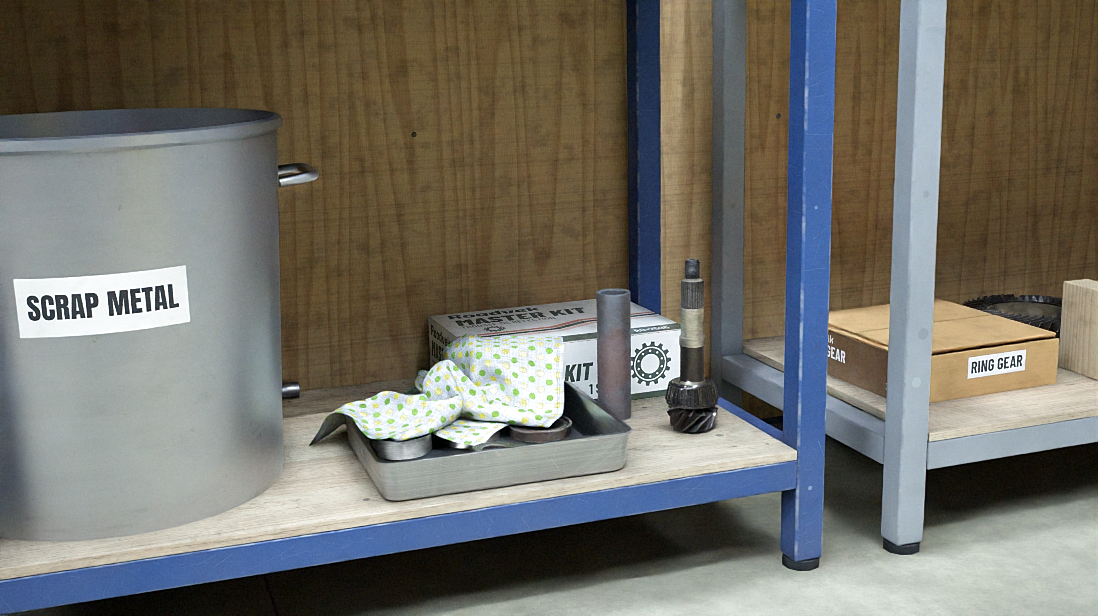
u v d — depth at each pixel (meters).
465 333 1.805
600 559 1.669
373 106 1.850
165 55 1.739
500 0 1.883
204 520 1.398
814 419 1.581
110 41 1.711
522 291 1.987
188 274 1.332
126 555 1.322
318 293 1.878
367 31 1.826
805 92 1.487
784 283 2.146
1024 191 2.278
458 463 1.448
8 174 1.244
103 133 1.640
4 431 1.321
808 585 1.580
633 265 2.006
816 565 1.627
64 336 1.290
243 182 1.376
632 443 1.622
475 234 1.942
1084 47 2.261
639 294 2.000
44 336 1.287
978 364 1.779
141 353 1.319
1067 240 2.334
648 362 1.798
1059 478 1.919
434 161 1.898
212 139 1.320
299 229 1.849
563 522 1.490
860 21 2.095
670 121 2.015
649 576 1.616
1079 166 2.310
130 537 1.355
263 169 1.414
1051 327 2.036
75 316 1.286
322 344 1.895
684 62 2.003
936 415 1.707
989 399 1.772
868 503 1.839
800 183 1.516
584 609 1.529
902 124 1.559
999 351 1.789
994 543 1.691
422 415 1.604
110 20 1.706
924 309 1.595
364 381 1.929
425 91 1.872
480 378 1.702
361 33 1.823
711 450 1.590
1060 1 2.223
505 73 1.908
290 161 1.825
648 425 1.692
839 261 2.174
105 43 1.710
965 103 2.198
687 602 1.542
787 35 2.055
